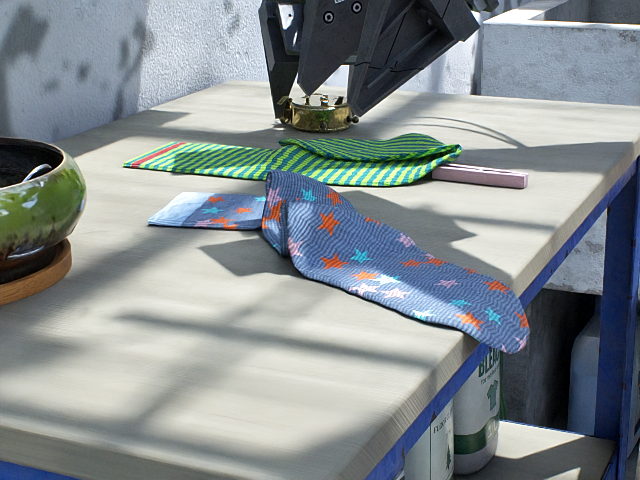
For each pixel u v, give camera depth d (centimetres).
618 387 124.9
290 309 66.0
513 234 78.3
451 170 91.0
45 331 63.5
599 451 123.9
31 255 68.3
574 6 234.7
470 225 80.4
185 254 75.5
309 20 77.8
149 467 50.2
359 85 71.8
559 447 124.9
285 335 62.4
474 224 80.6
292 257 71.4
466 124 110.6
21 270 69.1
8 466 56.0
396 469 95.6
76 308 66.7
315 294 68.2
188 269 72.8
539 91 198.9
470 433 118.0
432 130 108.4
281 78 104.3
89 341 62.1
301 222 71.6
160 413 53.9
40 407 54.6
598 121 110.9
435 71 200.7
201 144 102.6
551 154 99.0
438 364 59.2
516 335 64.9
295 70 103.1
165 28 123.2
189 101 123.3
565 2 227.6
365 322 64.0
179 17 125.4
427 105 119.3
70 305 67.2
